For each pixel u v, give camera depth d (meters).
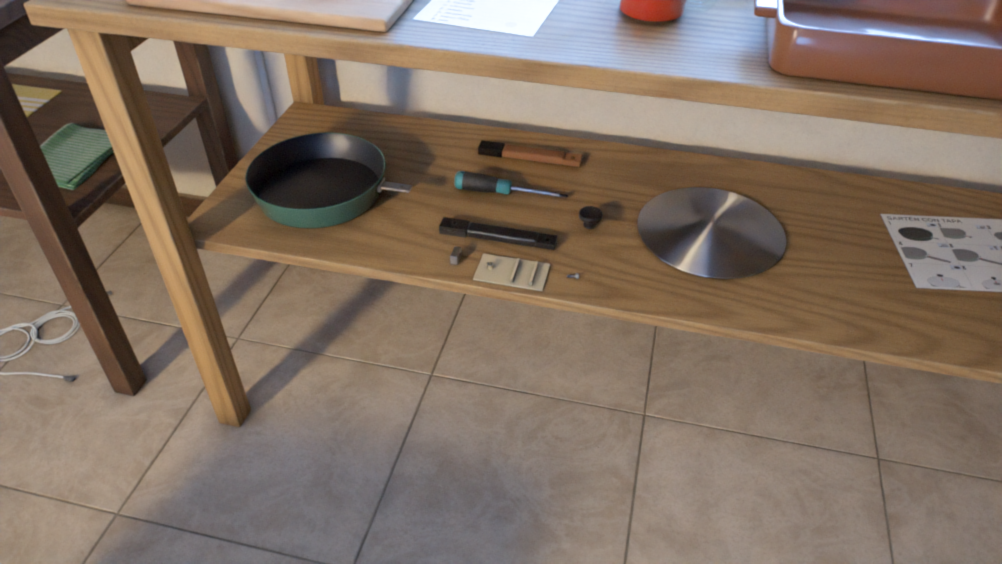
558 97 1.566
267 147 1.483
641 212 1.323
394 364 1.655
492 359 1.668
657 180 1.406
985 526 1.372
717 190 1.372
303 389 1.601
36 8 0.948
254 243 1.264
